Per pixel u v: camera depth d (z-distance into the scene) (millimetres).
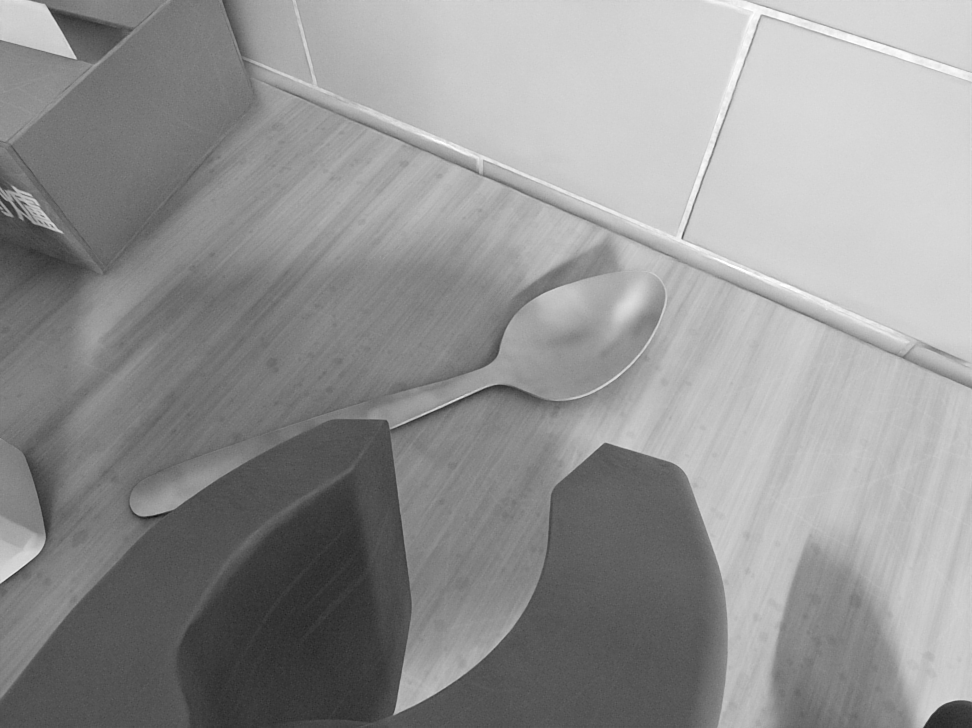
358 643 129
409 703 176
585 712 68
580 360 228
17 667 181
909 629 184
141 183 255
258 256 257
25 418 221
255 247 259
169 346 236
